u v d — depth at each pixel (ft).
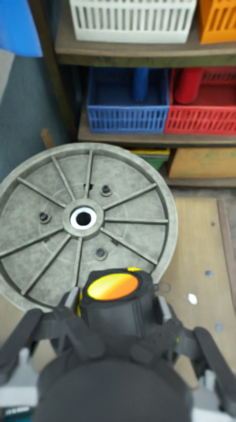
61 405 0.306
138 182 1.313
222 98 3.947
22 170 1.294
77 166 1.363
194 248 1.923
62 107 3.170
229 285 1.806
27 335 0.506
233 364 1.611
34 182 1.320
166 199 1.210
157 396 0.315
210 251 1.912
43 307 1.005
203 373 0.515
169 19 2.676
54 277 1.101
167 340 0.510
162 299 0.724
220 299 1.765
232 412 0.418
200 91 4.026
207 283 1.810
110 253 1.144
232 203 5.014
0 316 1.739
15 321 1.723
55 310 0.600
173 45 2.550
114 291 0.738
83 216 1.281
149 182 1.312
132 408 0.286
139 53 2.538
